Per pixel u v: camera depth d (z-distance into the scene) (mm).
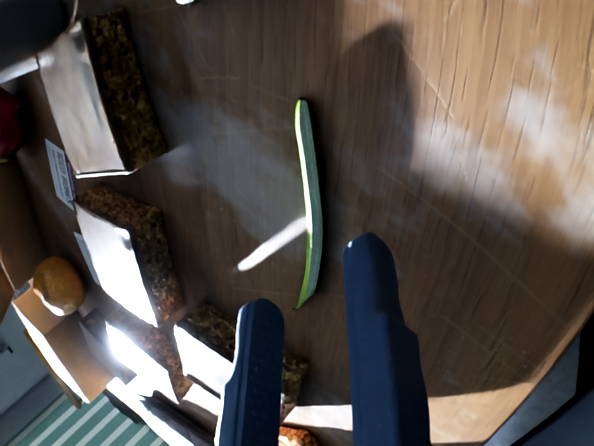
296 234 198
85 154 219
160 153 216
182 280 284
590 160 106
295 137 170
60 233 399
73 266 412
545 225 126
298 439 297
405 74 131
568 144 109
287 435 307
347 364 229
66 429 2524
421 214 155
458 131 130
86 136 208
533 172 121
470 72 118
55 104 214
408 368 100
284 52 152
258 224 209
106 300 410
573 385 1124
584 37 89
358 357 105
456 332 173
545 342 147
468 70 118
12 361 2552
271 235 208
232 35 160
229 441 119
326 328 222
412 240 163
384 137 147
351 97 147
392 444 81
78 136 214
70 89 196
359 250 131
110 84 185
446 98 127
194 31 169
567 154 111
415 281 172
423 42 121
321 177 173
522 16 98
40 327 480
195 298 286
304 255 202
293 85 157
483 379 177
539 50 100
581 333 460
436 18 114
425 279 169
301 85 155
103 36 177
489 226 140
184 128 204
